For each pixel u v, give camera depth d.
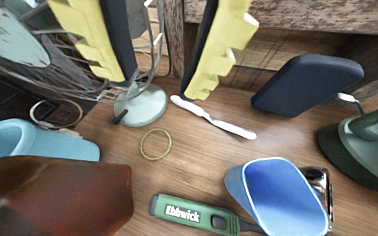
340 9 0.140
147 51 0.458
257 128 0.234
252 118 0.248
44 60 0.085
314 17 0.153
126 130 0.246
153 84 0.301
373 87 0.203
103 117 0.269
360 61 0.223
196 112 0.245
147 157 0.208
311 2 0.143
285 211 0.114
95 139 0.238
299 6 0.148
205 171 0.195
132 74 0.068
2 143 0.141
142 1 0.064
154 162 0.207
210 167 0.198
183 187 0.183
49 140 0.139
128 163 0.208
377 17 0.137
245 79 0.428
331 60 0.135
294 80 0.161
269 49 0.318
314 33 0.261
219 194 0.176
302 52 0.300
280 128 0.232
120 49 0.052
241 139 0.223
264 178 0.149
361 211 0.158
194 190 0.180
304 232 0.086
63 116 1.320
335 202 0.164
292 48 0.299
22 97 1.103
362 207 0.160
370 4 0.131
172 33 0.231
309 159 0.197
